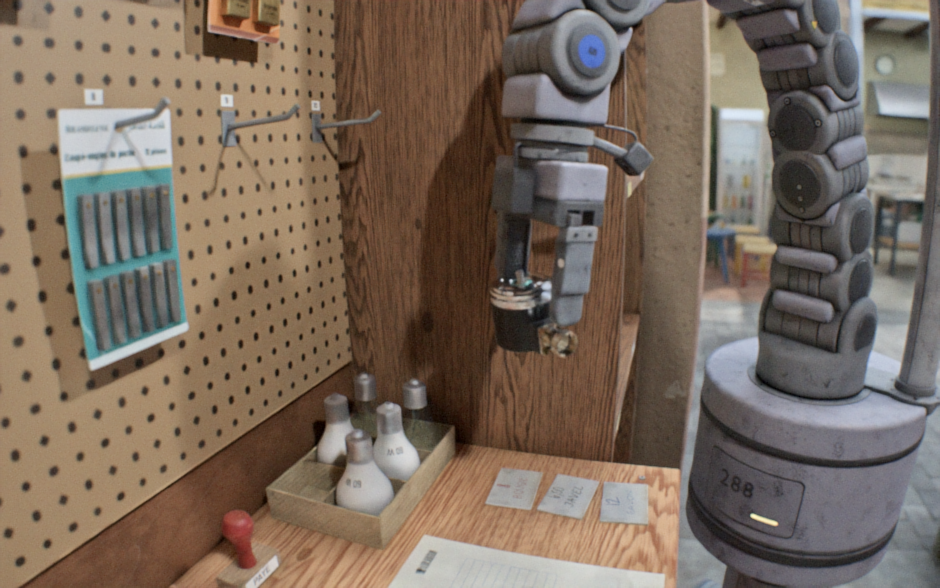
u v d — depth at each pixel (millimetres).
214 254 497
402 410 746
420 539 532
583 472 647
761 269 5360
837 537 615
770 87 632
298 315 630
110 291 353
